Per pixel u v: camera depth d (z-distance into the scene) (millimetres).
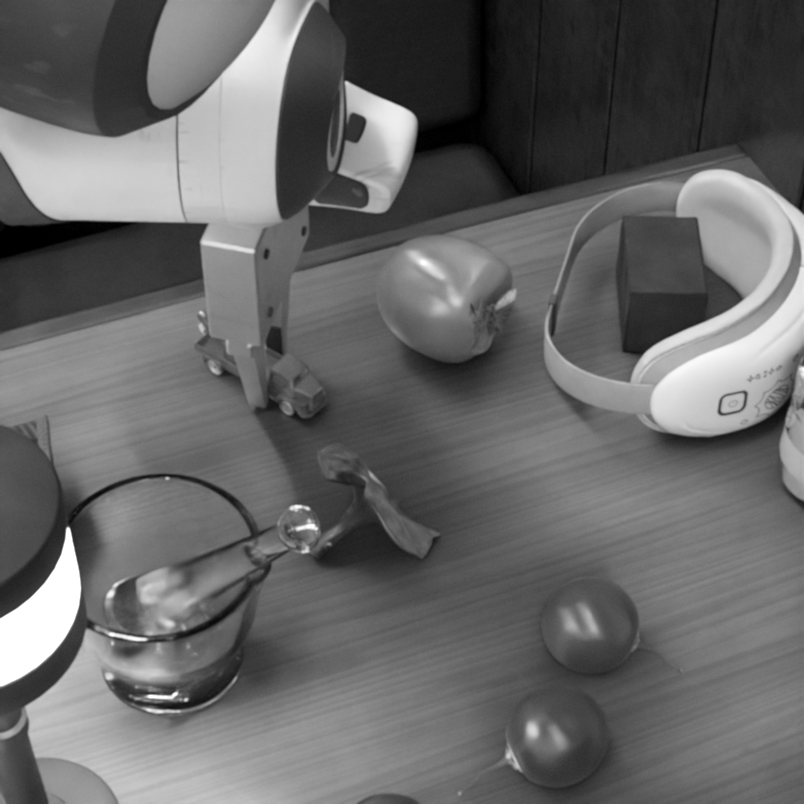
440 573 997
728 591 987
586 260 1182
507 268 1085
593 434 1071
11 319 1571
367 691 940
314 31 810
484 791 897
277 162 783
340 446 1011
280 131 778
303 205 819
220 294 973
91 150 780
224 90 775
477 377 1105
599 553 1007
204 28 403
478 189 1697
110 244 1641
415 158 1735
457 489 1040
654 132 1402
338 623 972
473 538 1015
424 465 1054
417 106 1704
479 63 1708
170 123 776
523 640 964
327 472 974
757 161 1252
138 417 1080
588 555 1006
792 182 1211
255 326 985
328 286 1163
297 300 1154
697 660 954
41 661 702
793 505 1031
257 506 1031
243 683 944
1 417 1080
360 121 924
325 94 793
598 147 1516
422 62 1674
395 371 1108
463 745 916
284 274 1014
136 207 803
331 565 1001
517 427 1075
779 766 906
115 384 1100
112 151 780
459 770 906
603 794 895
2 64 398
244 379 1051
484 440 1068
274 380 1071
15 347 1125
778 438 1069
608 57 1445
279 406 1087
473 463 1055
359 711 931
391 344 1125
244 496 1036
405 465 1054
